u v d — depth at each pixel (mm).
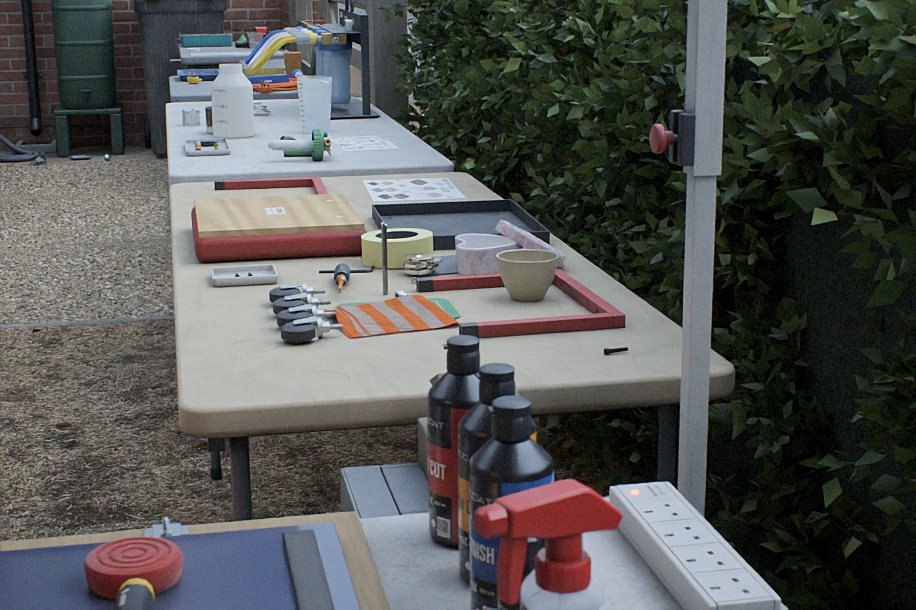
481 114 4423
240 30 9651
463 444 1225
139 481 3556
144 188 7952
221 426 1755
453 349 1304
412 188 3338
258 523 1336
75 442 3821
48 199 7628
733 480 2532
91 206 7384
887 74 1653
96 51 9061
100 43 9057
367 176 3524
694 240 1545
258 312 2211
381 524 1392
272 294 2234
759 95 2338
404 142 4136
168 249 6315
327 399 1781
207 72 6373
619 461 3293
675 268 2618
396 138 4225
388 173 3677
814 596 2078
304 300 2268
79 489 3502
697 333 1572
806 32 1820
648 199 2855
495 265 2422
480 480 1126
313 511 3356
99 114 9596
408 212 2992
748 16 2249
